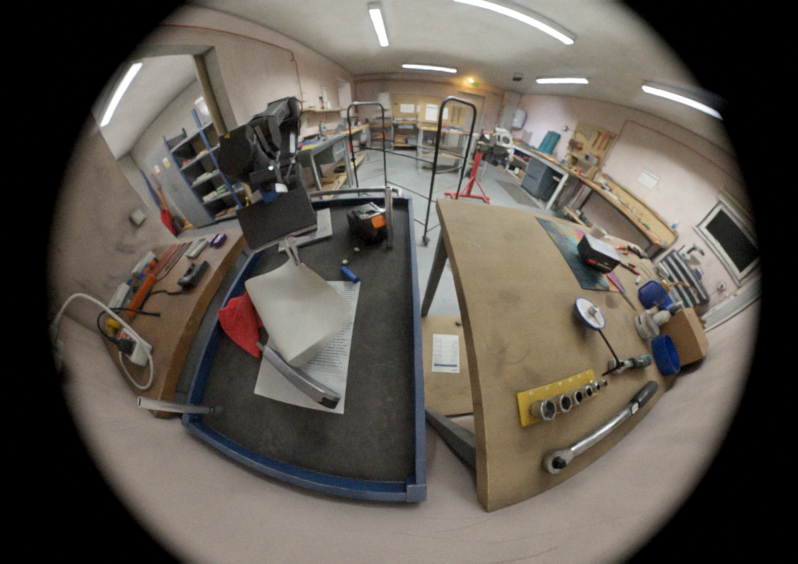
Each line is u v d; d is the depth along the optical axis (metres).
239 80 0.489
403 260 0.363
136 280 0.244
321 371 0.225
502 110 3.197
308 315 0.238
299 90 1.225
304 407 0.190
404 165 3.293
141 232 0.285
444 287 1.352
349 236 0.411
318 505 0.093
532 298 0.255
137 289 0.182
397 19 0.610
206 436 0.108
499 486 0.100
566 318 0.229
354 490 0.114
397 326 0.275
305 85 1.280
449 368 0.788
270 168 0.154
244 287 0.311
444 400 0.694
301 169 0.316
